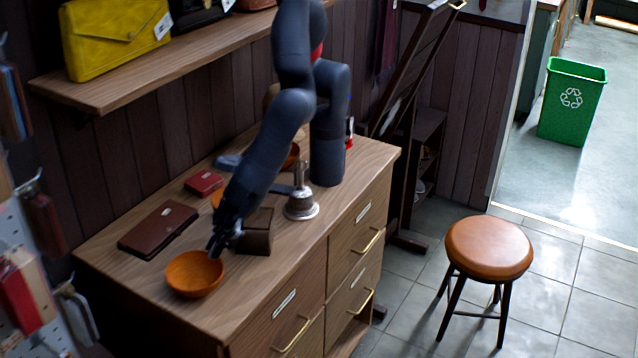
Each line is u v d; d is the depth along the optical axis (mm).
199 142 1475
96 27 905
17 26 885
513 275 1792
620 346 2007
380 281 2342
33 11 905
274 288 1099
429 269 2410
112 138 1185
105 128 1157
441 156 2767
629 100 4100
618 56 5021
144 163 1303
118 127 1192
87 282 1216
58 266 1135
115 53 970
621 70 4684
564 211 2797
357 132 1768
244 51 1531
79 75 912
